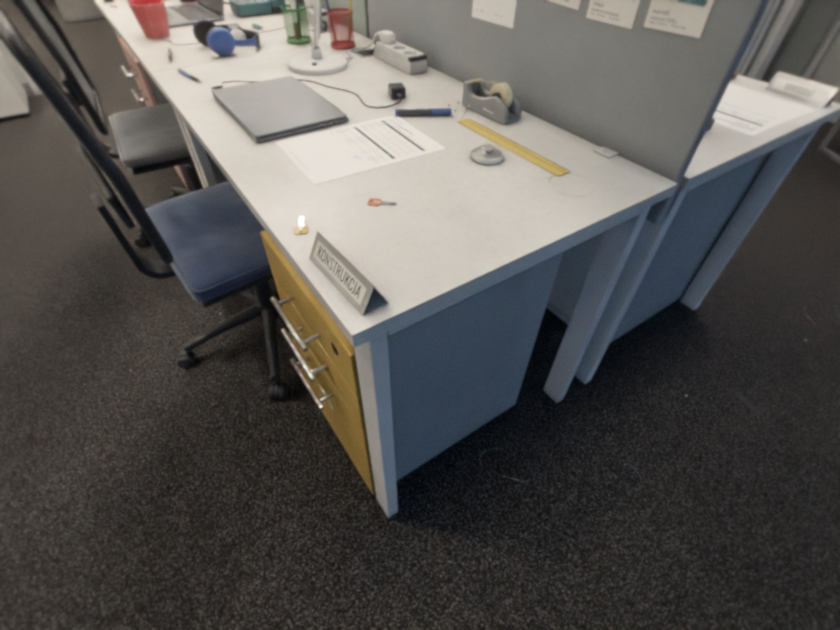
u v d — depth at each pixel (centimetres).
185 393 135.5
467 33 111.5
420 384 89.6
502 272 65.7
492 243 68.2
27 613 95.3
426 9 120.5
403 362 80.6
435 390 95.2
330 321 75.7
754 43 216.3
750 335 156.0
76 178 226.5
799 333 157.0
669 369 144.8
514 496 114.6
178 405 132.4
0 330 152.5
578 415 132.0
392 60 127.2
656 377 142.4
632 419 131.3
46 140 256.8
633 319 148.2
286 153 88.4
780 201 220.6
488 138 94.5
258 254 110.2
